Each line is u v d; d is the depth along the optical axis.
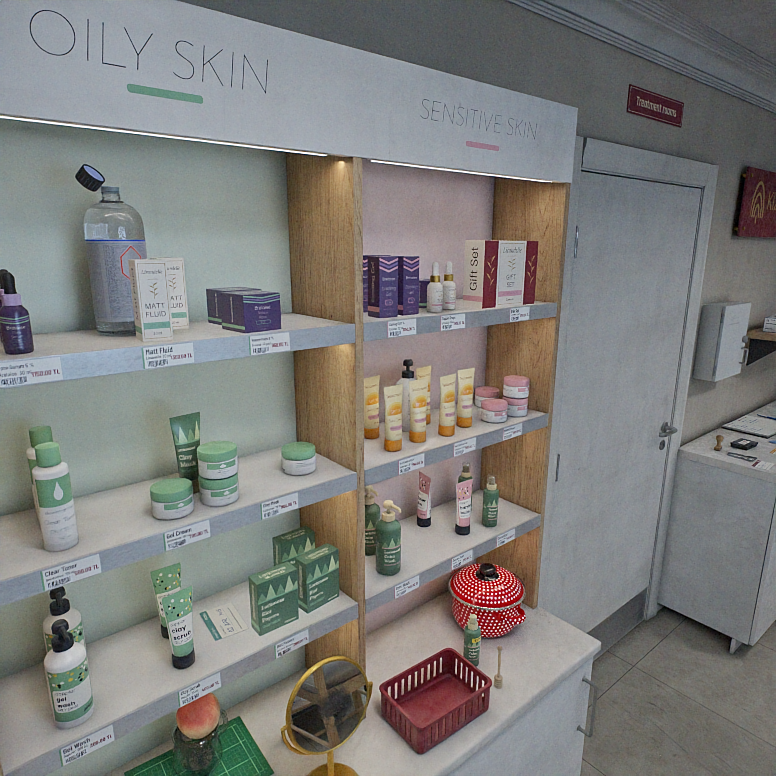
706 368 2.630
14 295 0.739
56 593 0.940
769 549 2.458
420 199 1.377
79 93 0.704
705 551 2.666
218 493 0.965
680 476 2.700
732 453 2.615
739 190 2.615
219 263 1.089
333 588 1.197
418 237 1.396
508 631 1.528
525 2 1.496
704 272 2.545
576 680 1.510
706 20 1.900
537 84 1.603
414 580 1.291
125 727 0.908
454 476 1.661
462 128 1.120
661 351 2.415
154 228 1.002
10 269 0.879
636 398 2.351
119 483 1.048
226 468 0.963
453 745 1.211
